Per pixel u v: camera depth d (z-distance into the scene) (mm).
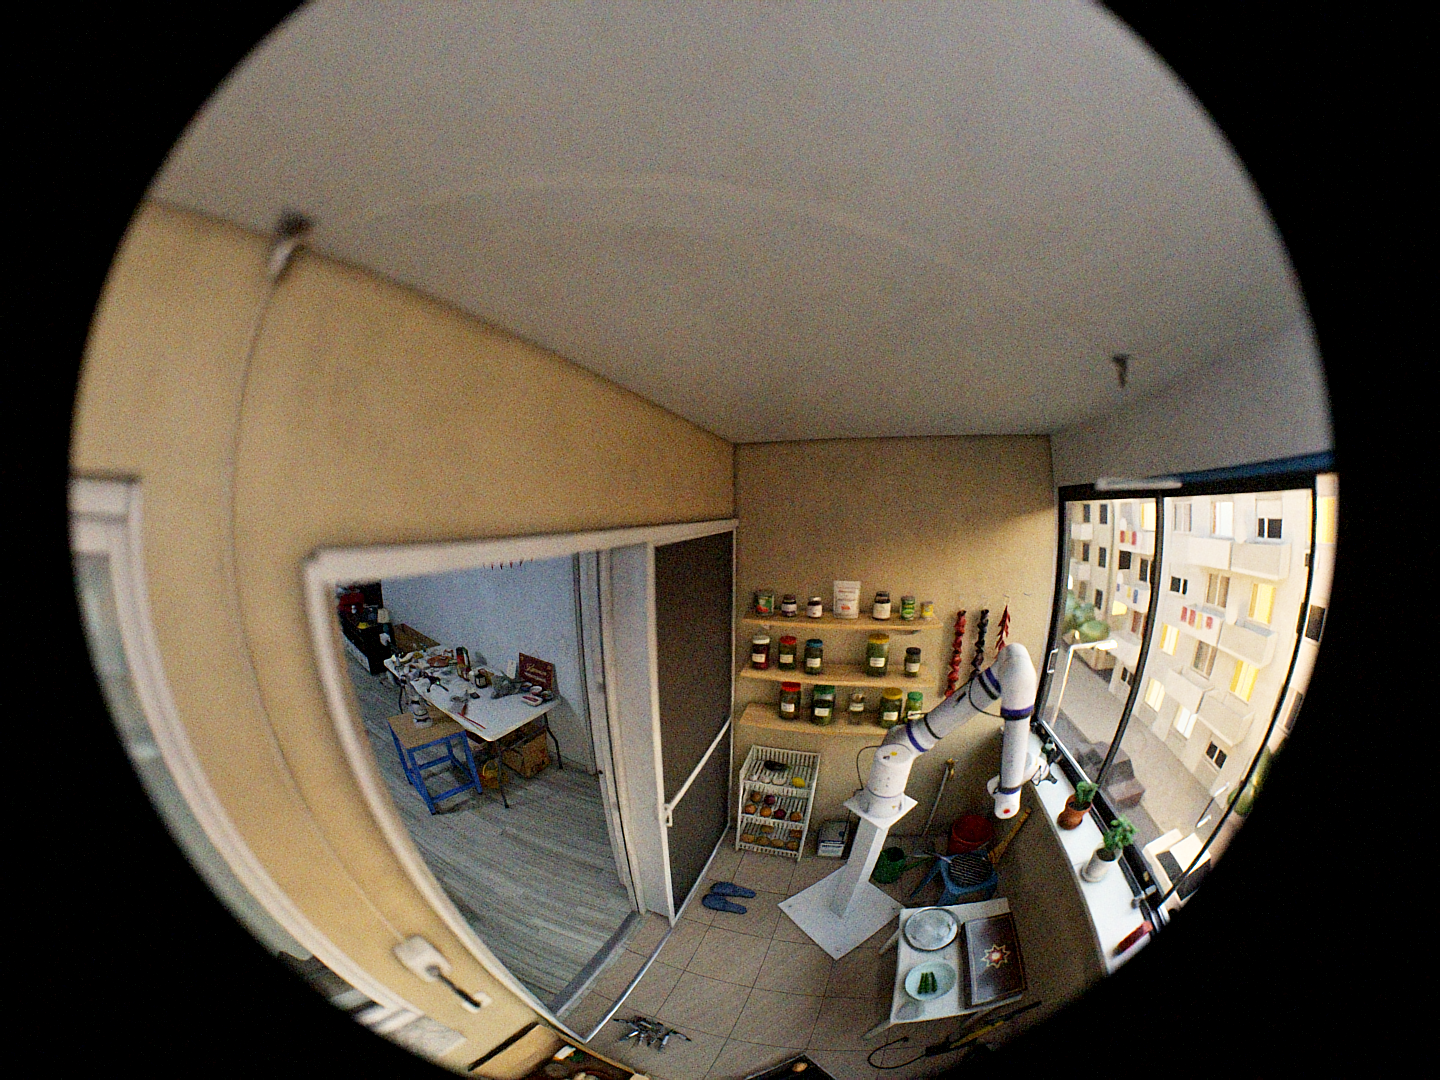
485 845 1390
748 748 1943
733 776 1965
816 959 730
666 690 1181
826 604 1836
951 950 407
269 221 157
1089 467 1059
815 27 118
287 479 276
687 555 1442
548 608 2545
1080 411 959
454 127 183
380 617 3415
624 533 971
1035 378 761
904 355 763
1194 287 164
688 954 832
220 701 126
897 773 1009
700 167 294
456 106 160
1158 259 182
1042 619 1372
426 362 477
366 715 2353
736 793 1949
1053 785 797
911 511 1696
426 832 1309
